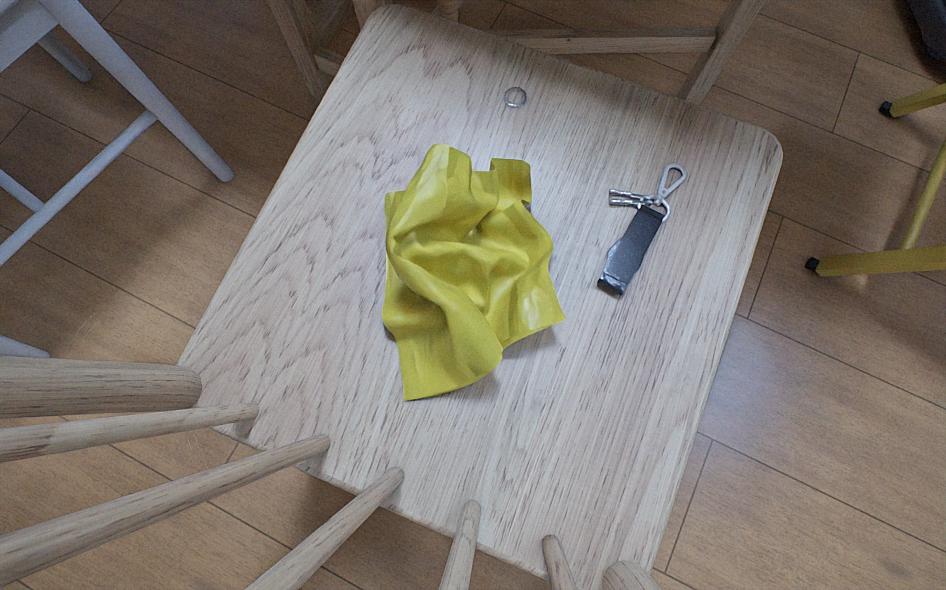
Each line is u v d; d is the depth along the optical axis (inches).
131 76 27.21
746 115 40.14
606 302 16.83
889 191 38.34
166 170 38.14
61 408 11.05
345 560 30.67
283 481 31.93
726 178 18.21
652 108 19.03
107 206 37.24
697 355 16.35
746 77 41.19
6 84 40.21
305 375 16.02
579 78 19.38
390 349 16.29
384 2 27.19
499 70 19.44
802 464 32.56
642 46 33.67
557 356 16.29
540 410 15.80
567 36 32.88
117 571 30.34
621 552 14.66
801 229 37.34
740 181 18.19
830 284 36.13
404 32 19.91
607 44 33.43
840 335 35.06
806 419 33.39
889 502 31.95
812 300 35.77
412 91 19.12
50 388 10.57
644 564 14.57
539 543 14.70
